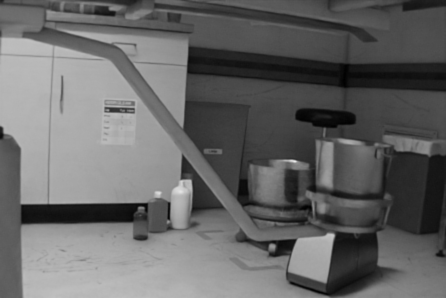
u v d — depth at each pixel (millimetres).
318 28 1108
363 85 3189
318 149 1088
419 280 1753
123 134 2233
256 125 3168
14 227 799
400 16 2889
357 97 3281
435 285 1702
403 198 2490
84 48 844
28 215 2183
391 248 2158
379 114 3078
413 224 2434
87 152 2180
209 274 1729
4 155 759
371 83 3116
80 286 1523
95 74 2150
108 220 2335
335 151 1043
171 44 2267
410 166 2437
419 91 2758
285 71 3174
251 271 1787
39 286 1485
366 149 1022
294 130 3281
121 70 879
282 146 3261
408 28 2830
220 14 1013
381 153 1024
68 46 836
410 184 2442
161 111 911
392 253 2083
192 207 2722
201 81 2989
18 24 697
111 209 2334
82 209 2279
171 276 1683
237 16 1028
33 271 1603
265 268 1827
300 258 1650
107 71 2169
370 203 1026
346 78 3349
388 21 999
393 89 2960
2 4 678
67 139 2138
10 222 786
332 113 2721
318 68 3271
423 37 2720
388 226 2560
